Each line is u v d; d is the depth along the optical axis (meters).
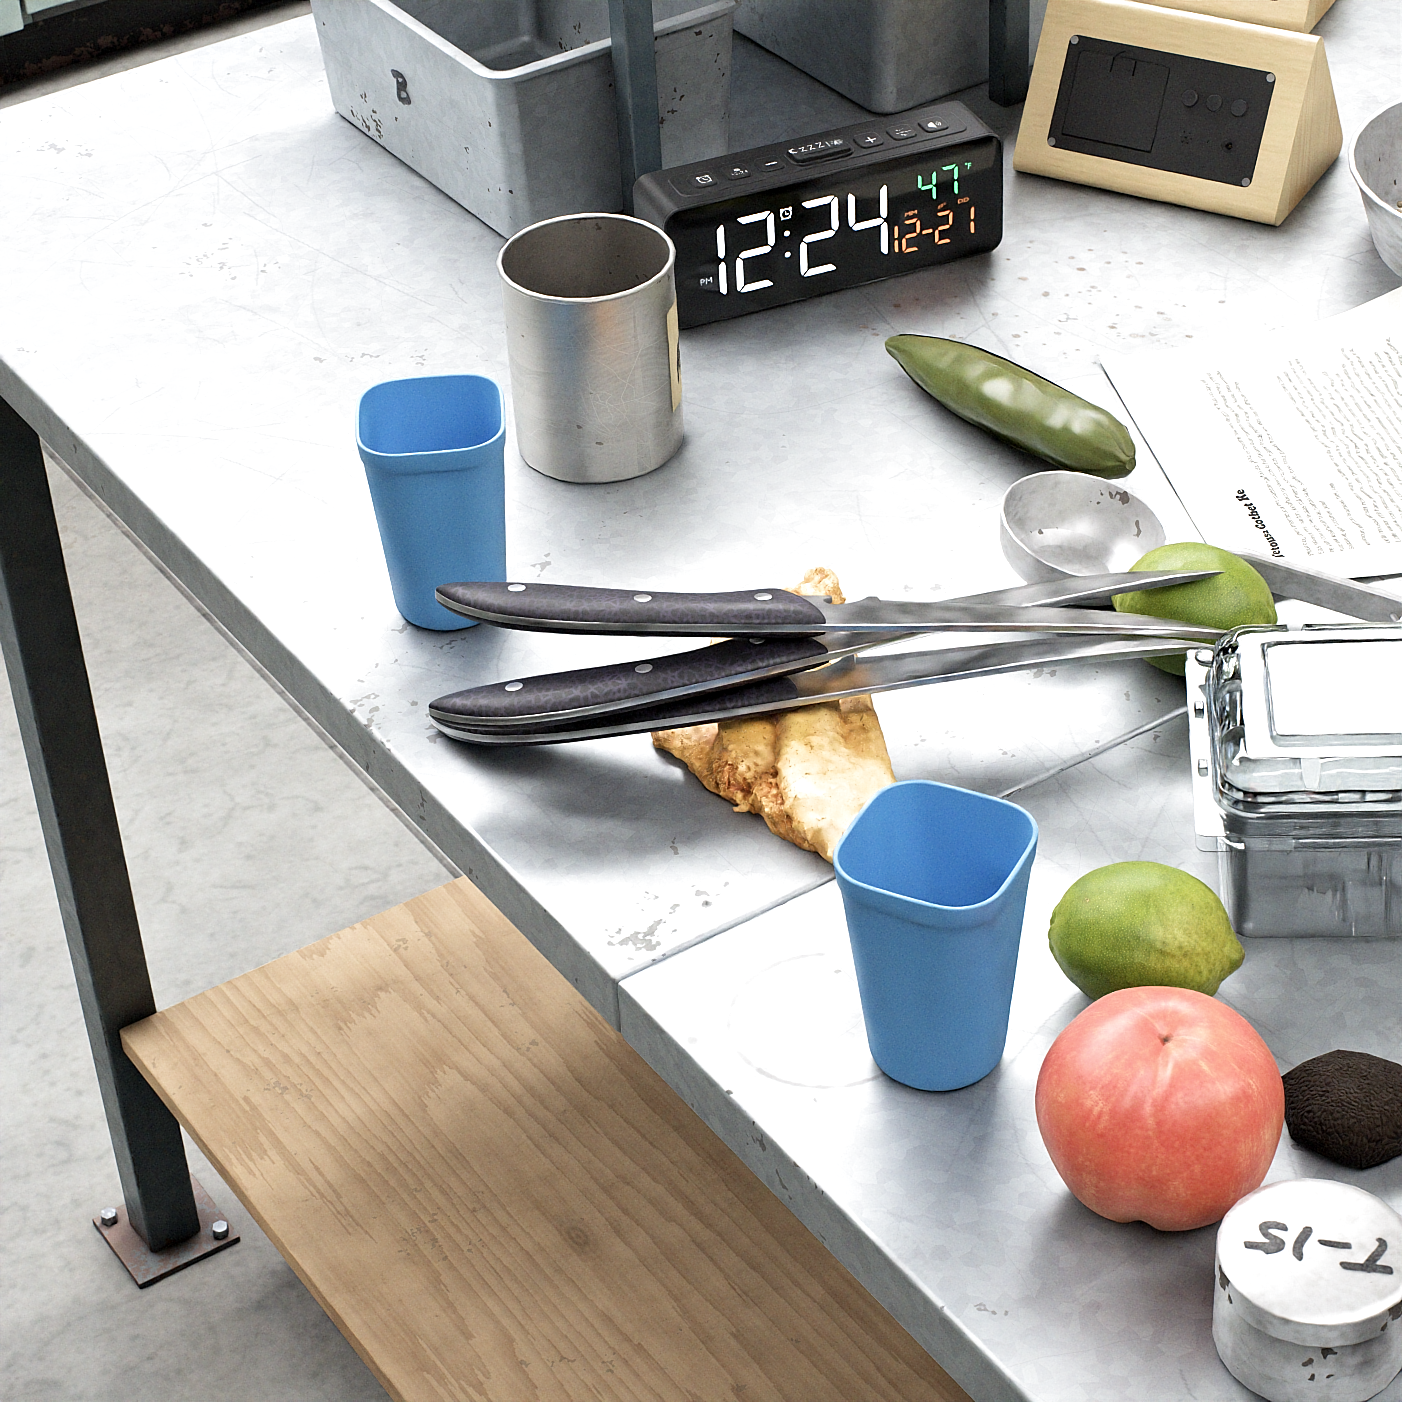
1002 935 1.120
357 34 1.744
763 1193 2.015
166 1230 2.286
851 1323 1.925
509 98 1.628
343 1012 2.169
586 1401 1.886
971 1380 1.081
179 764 2.759
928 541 1.450
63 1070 2.457
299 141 1.799
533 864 1.281
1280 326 1.587
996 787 1.306
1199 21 1.669
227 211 1.736
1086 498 1.427
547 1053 2.127
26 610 1.959
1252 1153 1.069
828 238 1.612
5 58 3.833
